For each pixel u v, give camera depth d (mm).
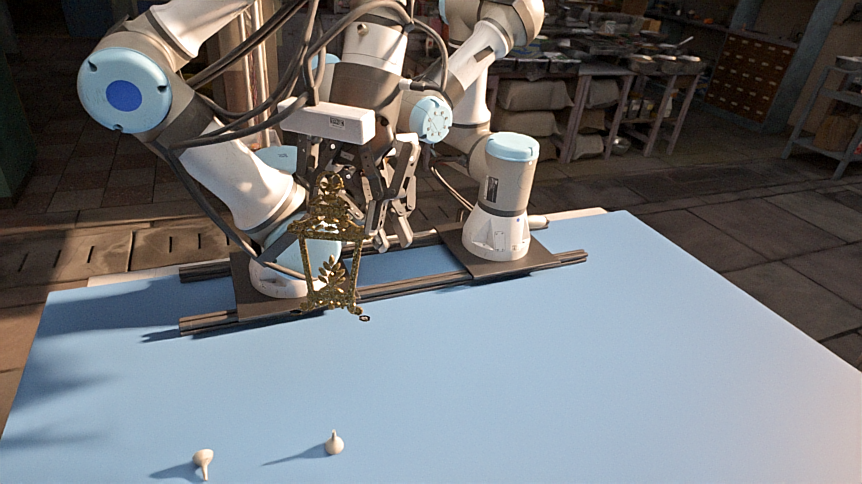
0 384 1623
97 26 5834
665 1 5983
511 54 3259
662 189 3509
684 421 655
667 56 3709
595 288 897
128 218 2559
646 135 4092
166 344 689
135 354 668
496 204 860
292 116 460
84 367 641
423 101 679
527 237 927
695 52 5527
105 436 561
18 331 1830
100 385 620
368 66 485
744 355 777
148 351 675
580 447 607
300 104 448
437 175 1003
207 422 589
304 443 578
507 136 853
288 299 754
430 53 3293
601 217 1140
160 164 3132
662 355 761
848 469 611
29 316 1902
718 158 4188
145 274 821
